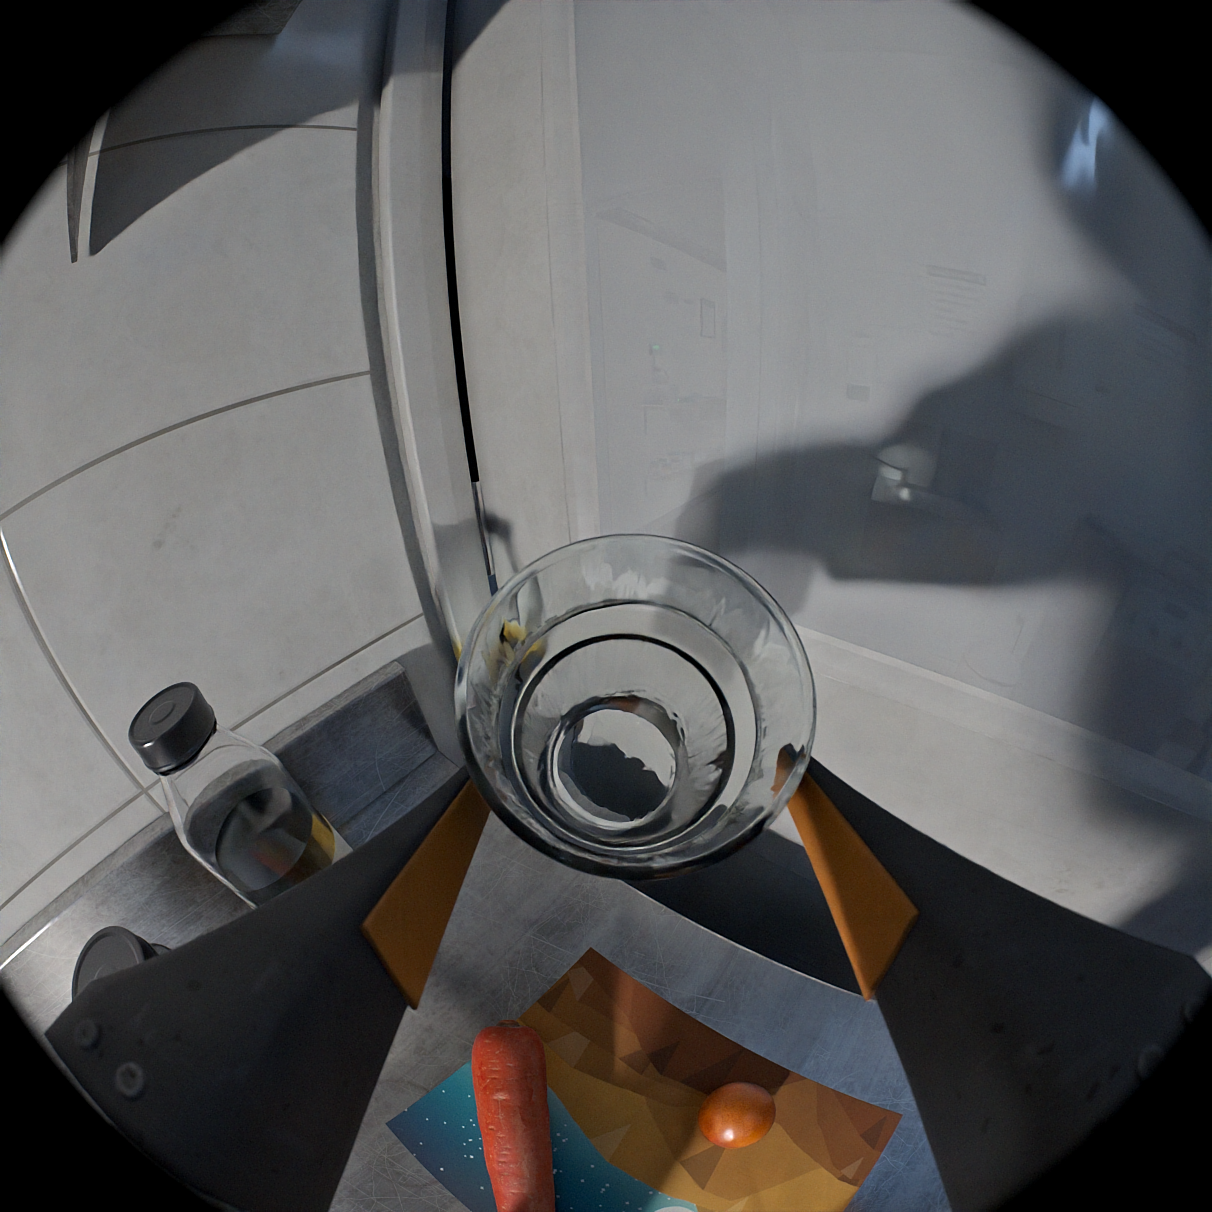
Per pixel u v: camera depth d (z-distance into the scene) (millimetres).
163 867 163
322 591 271
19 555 84
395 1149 97
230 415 180
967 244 99
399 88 131
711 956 216
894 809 235
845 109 88
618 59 117
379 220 202
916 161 88
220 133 75
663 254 187
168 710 110
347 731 288
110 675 148
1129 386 77
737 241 161
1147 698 109
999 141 56
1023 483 133
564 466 288
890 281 131
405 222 202
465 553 356
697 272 182
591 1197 85
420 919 55
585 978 206
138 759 167
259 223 136
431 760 364
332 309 205
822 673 234
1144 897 103
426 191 201
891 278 130
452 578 352
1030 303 94
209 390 163
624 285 210
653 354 223
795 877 335
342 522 270
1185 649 87
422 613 352
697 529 262
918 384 147
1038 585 144
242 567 216
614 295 217
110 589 142
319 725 267
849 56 65
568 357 247
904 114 75
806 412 188
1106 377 84
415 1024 173
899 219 111
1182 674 90
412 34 100
